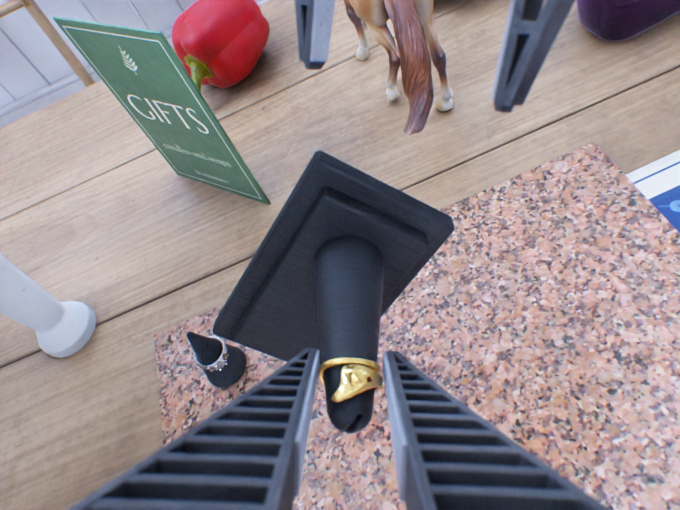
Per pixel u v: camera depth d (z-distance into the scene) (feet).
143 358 1.247
